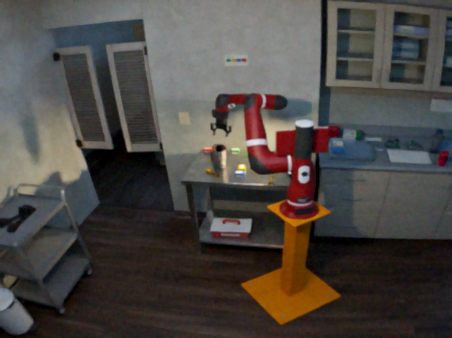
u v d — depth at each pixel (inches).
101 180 159.27
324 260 106.71
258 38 91.13
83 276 103.28
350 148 104.94
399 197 98.77
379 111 109.25
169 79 102.07
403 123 109.85
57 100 111.62
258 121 74.48
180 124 109.83
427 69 86.69
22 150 97.55
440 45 82.22
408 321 80.80
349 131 110.56
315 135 69.49
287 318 86.24
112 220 130.80
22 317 79.39
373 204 101.68
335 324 83.35
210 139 110.99
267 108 77.89
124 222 129.50
